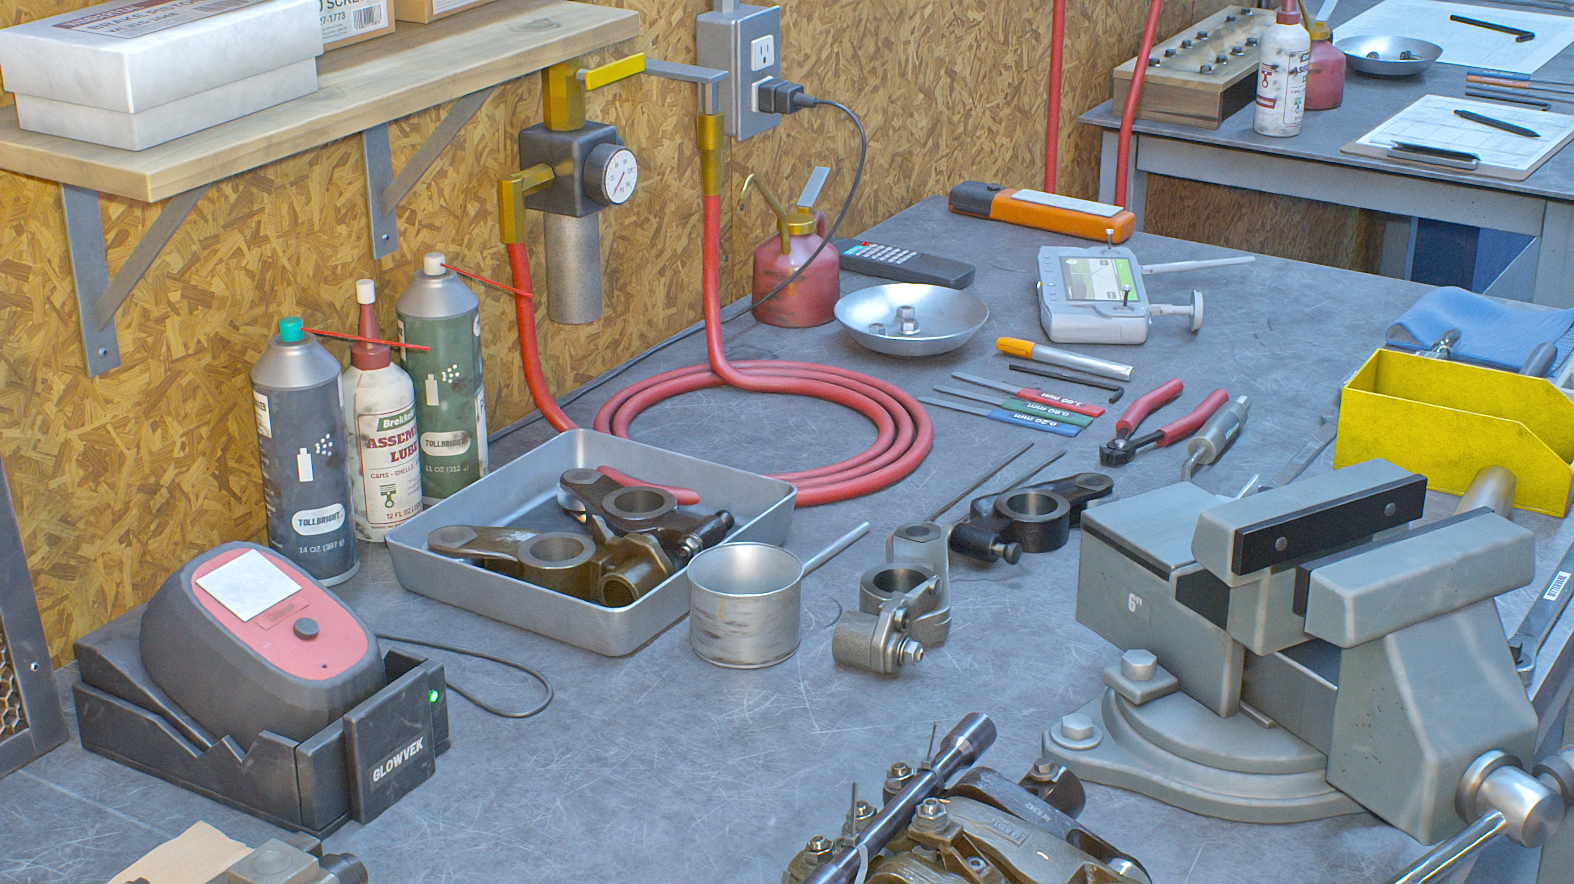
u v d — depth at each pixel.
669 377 1.960
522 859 1.293
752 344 2.067
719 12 2.013
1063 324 2.055
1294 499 1.292
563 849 1.303
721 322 2.112
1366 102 2.873
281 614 1.346
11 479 1.437
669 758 1.396
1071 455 1.830
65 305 1.444
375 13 1.519
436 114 1.726
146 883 1.149
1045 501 1.694
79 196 1.426
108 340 1.475
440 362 1.686
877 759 1.394
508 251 1.772
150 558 1.563
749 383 1.948
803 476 1.761
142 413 1.525
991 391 1.959
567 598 1.504
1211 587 1.331
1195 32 2.977
